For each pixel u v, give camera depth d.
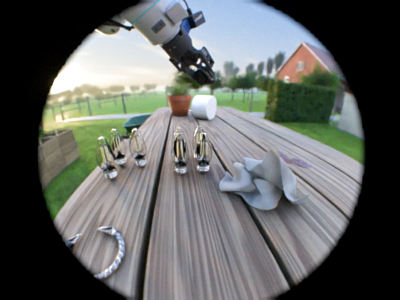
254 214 0.207
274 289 0.111
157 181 0.302
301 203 0.218
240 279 0.124
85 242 0.148
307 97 4.113
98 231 0.165
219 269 0.134
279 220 0.190
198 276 0.128
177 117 0.875
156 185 0.287
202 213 0.203
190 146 0.439
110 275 0.119
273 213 0.202
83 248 0.140
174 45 0.317
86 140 2.685
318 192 0.249
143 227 0.178
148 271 0.129
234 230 0.178
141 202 0.219
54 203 1.099
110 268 0.120
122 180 0.270
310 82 10.752
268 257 0.143
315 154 0.397
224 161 0.352
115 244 0.152
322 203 0.214
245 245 0.158
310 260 0.132
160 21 0.257
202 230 0.178
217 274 0.129
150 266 0.134
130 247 0.151
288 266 0.132
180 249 0.154
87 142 2.579
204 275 0.128
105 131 3.265
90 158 1.964
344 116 3.768
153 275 0.126
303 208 0.208
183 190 0.249
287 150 0.421
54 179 1.439
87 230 0.164
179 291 0.114
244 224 0.186
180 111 0.886
